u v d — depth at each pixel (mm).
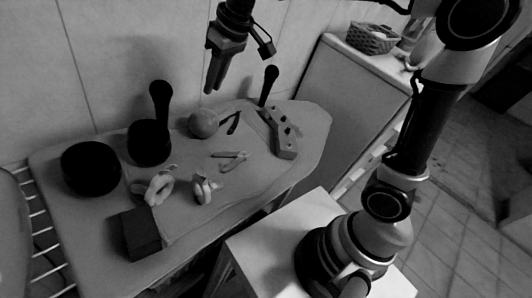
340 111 1013
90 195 429
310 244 549
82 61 457
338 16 962
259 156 670
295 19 796
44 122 485
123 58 505
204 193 466
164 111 548
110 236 419
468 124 3830
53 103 473
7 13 350
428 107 283
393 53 1049
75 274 370
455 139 3256
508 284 1719
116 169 447
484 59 236
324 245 484
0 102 415
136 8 458
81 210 435
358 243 427
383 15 1250
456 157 2886
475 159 3004
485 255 1856
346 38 930
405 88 803
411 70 893
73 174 392
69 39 421
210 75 478
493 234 2066
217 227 490
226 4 382
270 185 610
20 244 362
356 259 422
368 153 1110
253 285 502
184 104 715
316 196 732
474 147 3258
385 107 877
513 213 2206
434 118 284
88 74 480
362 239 413
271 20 724
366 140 976
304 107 943
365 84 899
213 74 472
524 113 4797
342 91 975
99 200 457
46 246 726
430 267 1618
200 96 738
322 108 1072
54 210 422
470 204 2273
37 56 407
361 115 953
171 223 464
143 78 567
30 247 384
